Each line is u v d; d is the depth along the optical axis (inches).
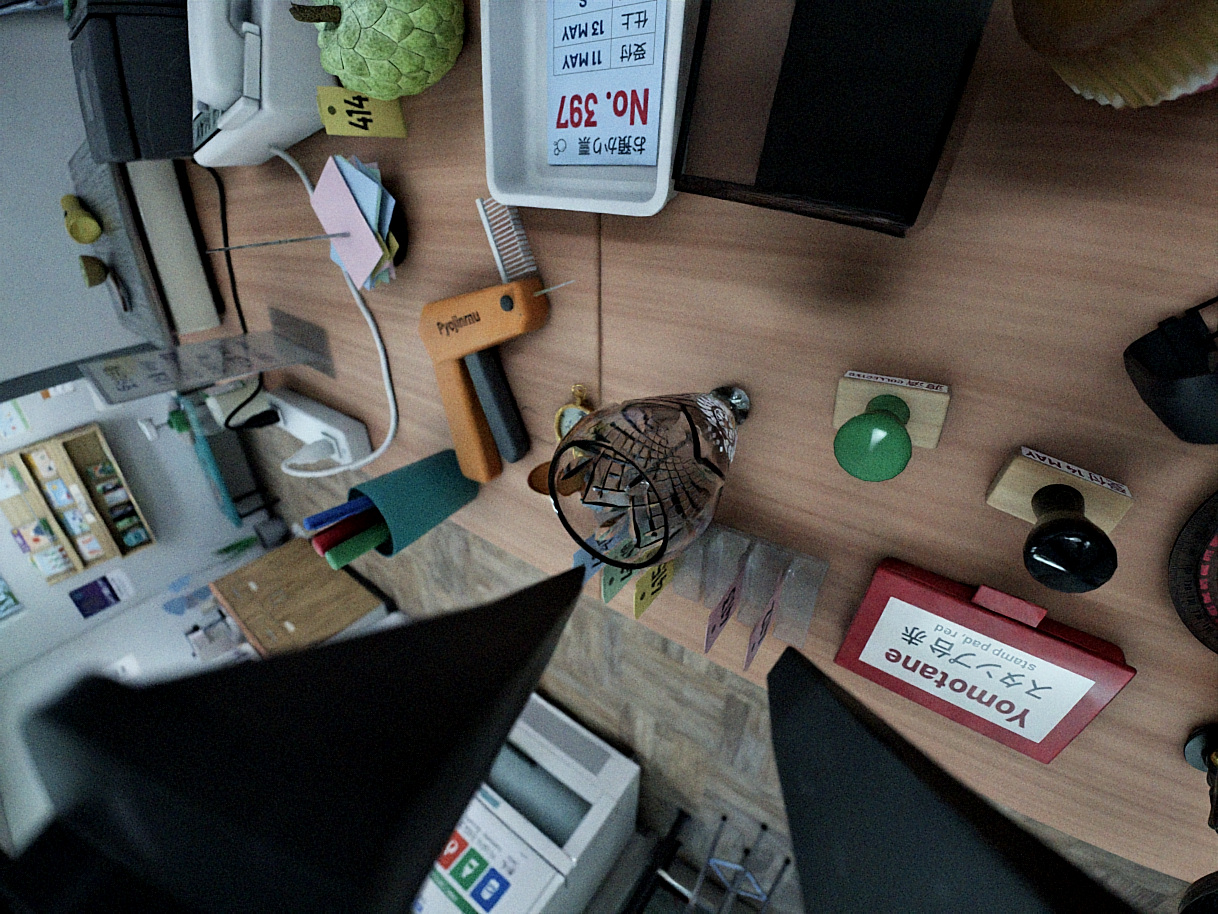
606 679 84.80
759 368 9.73
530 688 3.10
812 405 9.38
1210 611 6.29
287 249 19.74
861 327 8.31
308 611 128.76
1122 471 6.76
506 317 11.96
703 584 12.96
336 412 22.42
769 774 69.00
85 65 15.04
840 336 8.58
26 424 116.70
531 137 10.47
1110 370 6.43
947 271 7.23
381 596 137.51
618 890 88.92
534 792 89.70
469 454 15.61
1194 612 6.44
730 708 68.27
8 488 115.36
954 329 7.48
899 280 7.68
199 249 26.62
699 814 85.12
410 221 14.29
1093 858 43.33
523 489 16.12
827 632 11.19
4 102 24.14
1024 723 8.42
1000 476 7.43
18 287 28.46
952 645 8.76
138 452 142.41
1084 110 5.50
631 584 14.74
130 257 22.64
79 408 126.69
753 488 10.90
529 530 16.86
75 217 23.78
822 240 8.13
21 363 29.77
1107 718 8.06
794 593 11.33
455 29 9.58
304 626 124.09
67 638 135.62
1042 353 6.88
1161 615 7.01
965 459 8.10
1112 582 7.34
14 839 83.11
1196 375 4.41
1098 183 5.73
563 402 13.41
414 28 8.79
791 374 9.39
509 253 12.46
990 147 6.30
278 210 18.98
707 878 93.92
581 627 82.80
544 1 9.05
